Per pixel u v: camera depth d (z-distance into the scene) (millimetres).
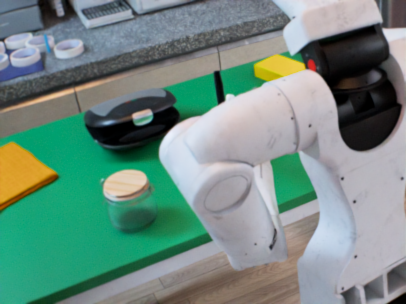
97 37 2076
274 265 2395
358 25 885
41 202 1473
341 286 984
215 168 786
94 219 1418
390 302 1092
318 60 855
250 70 2021
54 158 1629
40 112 1927
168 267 1377
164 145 826
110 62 1954
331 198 966
